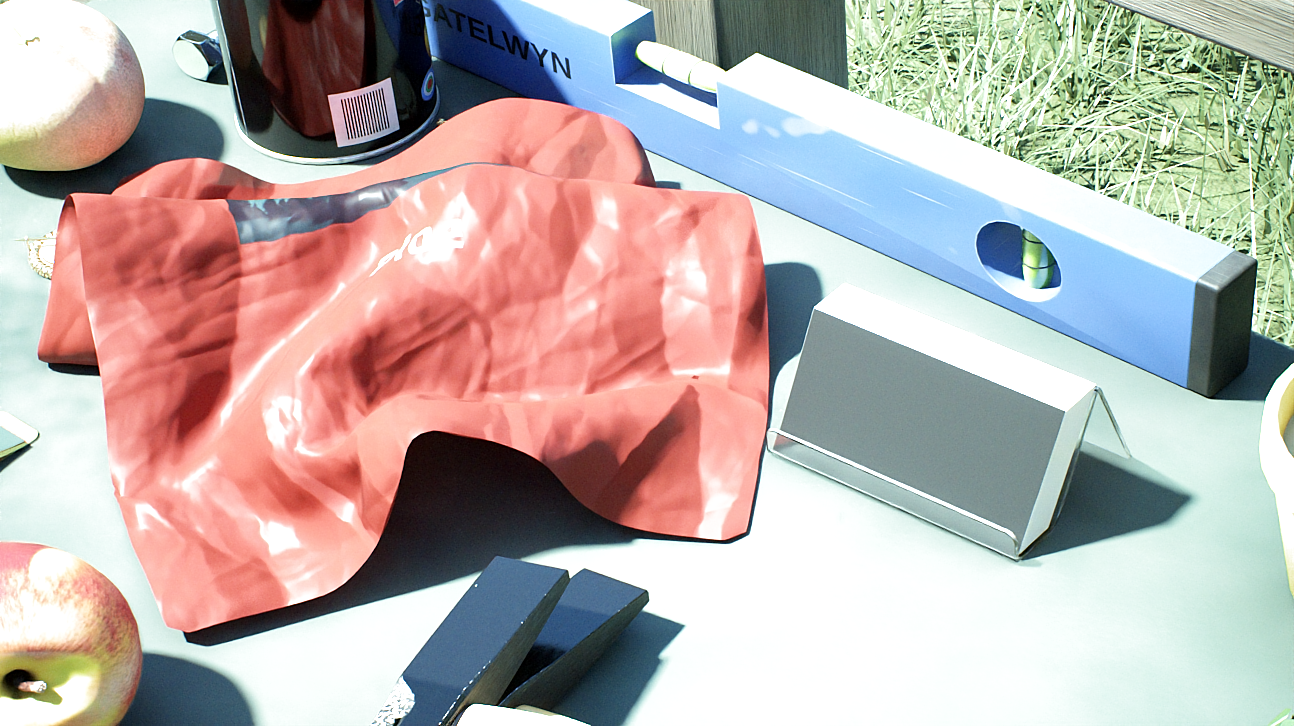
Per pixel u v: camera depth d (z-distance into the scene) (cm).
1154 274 92.2
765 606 88.3
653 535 91.1
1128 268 92.9
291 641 88.5
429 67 108.2
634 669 86.7
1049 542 89.6
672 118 104.4
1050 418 87.2
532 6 106.0
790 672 86.1
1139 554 88.9
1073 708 84.2
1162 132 303.8
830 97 100.0
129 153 109.0
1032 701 84.6
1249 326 93.6
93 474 95.1
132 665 83.1
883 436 90.9
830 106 99.6
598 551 90.7
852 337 90.8
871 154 98.1
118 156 108.9
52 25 105.5
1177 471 91.7
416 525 92.2
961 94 295.7
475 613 83.1
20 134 104.7
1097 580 88.2
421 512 92.6
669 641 87.5
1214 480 91.2
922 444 90.1
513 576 84.4
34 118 104.2
